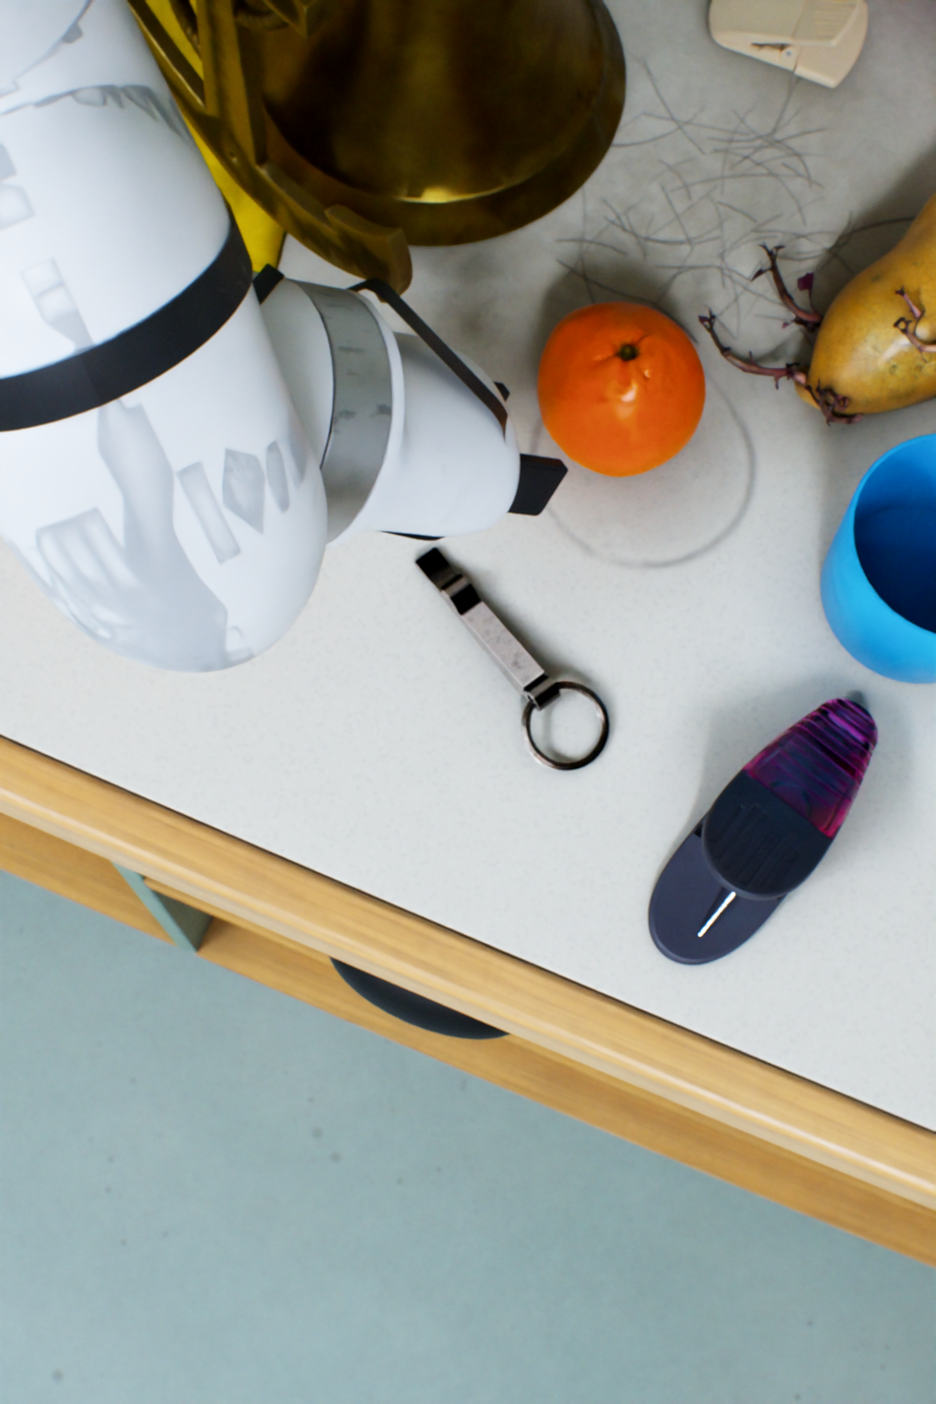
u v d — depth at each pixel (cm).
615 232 71.1
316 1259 147.6
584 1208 149.3
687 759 66.0
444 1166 149.8
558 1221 149.0
